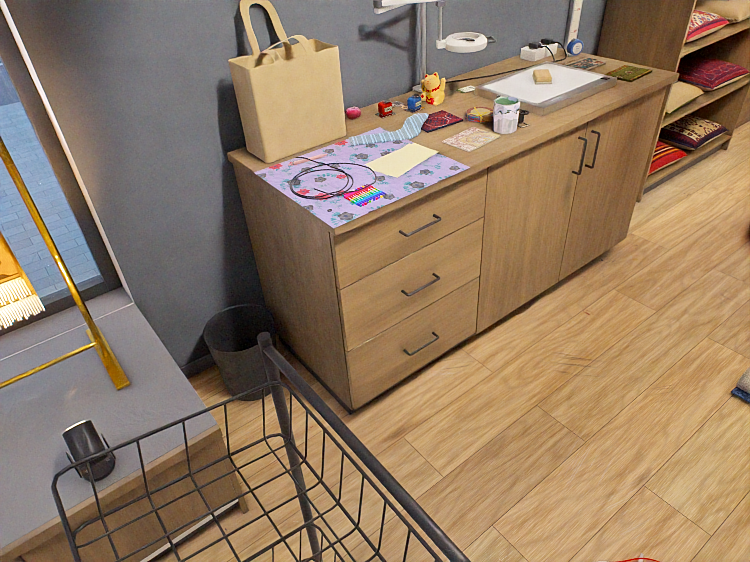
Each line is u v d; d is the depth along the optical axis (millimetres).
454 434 2000
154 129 1756
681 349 2267
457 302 2069
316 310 1863
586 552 1646
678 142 3426
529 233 2162
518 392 2136
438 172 1685
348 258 1601
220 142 1912
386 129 1975
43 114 1667
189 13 1666
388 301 1809
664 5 2659
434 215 1742
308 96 1773
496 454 1924
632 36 2836
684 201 3173
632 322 2409
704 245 2826
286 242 1823
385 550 1683
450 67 2412
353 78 2128
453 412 2078
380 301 1783
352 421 2072
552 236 2285
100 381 1693
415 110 2093
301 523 1766
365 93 2195
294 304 2018
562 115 1979
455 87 2280
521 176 1950
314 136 1868
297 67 1711
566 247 2406
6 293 1464
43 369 1657
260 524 1772
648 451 1902
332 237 1532
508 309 2340
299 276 1858
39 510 1362
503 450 1935
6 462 1479
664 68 2776
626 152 2344
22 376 1626
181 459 1487
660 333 2346
